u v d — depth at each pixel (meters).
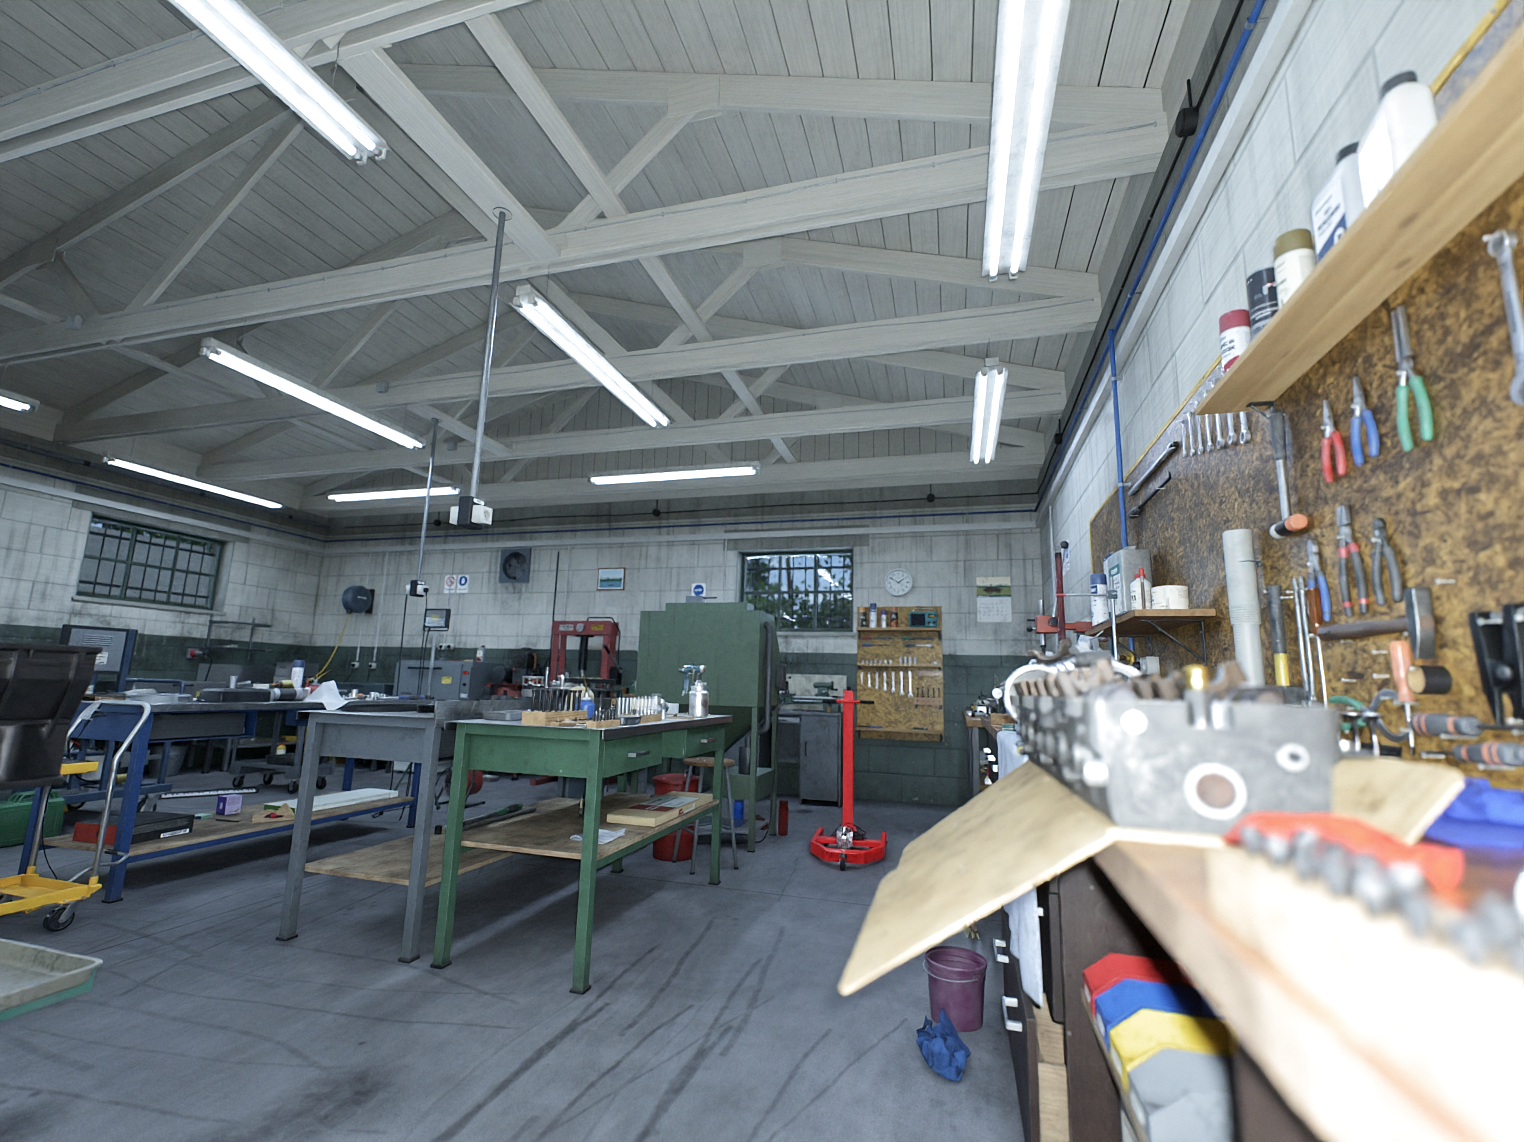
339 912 2.859
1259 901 0.350
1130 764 0.638
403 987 2.188
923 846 1.190
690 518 7.143
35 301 4.959
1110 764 0.640
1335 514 1.370
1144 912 0.516
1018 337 3.768
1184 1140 0.820
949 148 3.142
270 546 7.875
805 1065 1.804
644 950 2.548
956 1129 1.558
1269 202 1.667
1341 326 1.289
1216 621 2.002
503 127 4.073
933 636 6.210
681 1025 1.996
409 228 5.186
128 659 4.994
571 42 3.242
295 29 2.117
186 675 6.984
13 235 4.457
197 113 4.046
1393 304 1.178
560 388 4.598
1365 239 1.045
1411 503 1.143
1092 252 3.551
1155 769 0.632
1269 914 0.339
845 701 4.259
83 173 4.202
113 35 3.585
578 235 3.170
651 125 3.637
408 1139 1.471
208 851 3.762
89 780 4.380
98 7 3.459
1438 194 0.949
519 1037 1.903
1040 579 6.048
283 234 4.959
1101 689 0.705
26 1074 1.665
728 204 2.952
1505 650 0.919
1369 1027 0.263
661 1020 2.023
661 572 7.136
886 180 2.759
